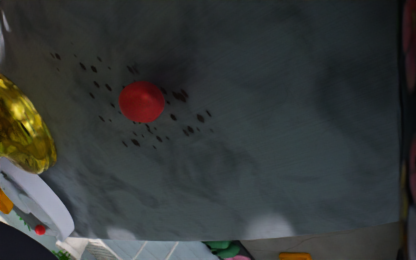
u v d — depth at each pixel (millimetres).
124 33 150
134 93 144
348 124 113
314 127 125
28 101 253
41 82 226
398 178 109
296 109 125
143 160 221
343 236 1371
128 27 146
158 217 271
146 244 1954
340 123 115
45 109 252
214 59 133
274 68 119
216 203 208
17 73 238
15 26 195
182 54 141
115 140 223
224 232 228
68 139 264
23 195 397
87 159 270
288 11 98
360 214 138
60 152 293
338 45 94
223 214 212
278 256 1839
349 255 1432
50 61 201
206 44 130
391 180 113
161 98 151
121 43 156
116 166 249
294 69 113
